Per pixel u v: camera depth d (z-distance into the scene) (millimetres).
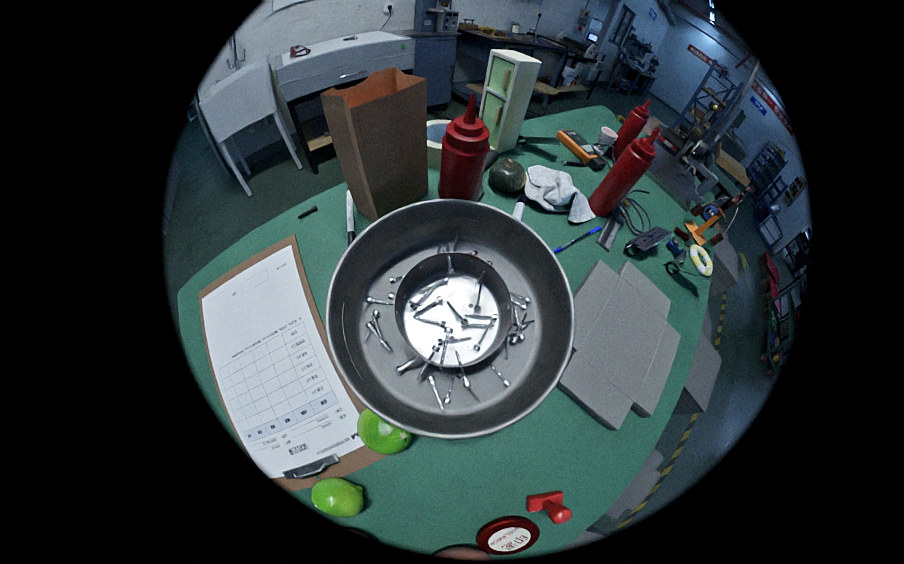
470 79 2397
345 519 94
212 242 896
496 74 371
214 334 166
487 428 149
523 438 208
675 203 564
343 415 182
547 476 180
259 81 726
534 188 442
